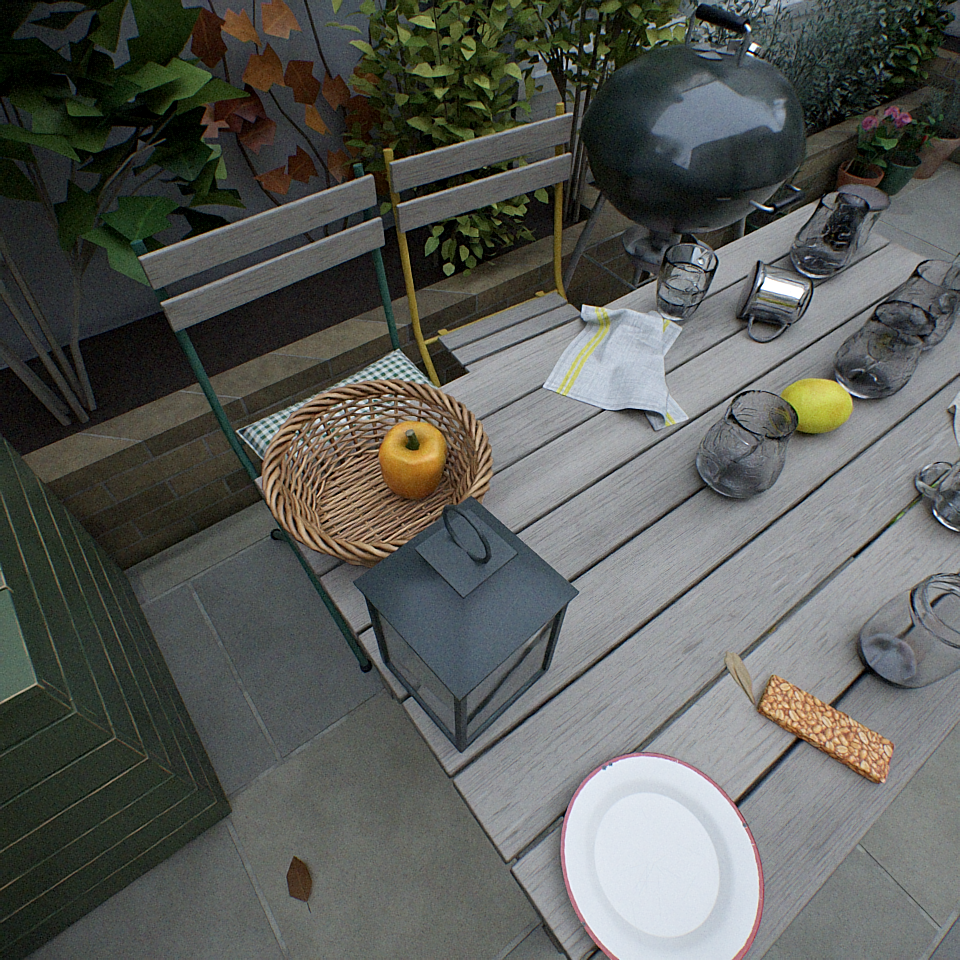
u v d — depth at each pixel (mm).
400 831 1201
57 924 1050
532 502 777
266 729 1318
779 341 977
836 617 687
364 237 1155
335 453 784
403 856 1176
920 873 1171
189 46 1329
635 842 546
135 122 1150
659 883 528
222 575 1539
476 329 1419
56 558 993
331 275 1768
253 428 1177
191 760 1108
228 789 1242
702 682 640
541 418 867
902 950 1099
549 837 552
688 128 1190
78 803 845
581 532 751
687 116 1189
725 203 1268
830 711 609
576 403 886
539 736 604
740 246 1142
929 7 2391
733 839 538
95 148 1078
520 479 800
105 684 874
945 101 2861
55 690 689
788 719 604
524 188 1317
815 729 598
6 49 926
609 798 561
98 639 966
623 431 854
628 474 807
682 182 1224
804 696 618
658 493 789
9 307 1172
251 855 1173
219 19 1276
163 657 1408
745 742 604
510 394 895
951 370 940
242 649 1422
